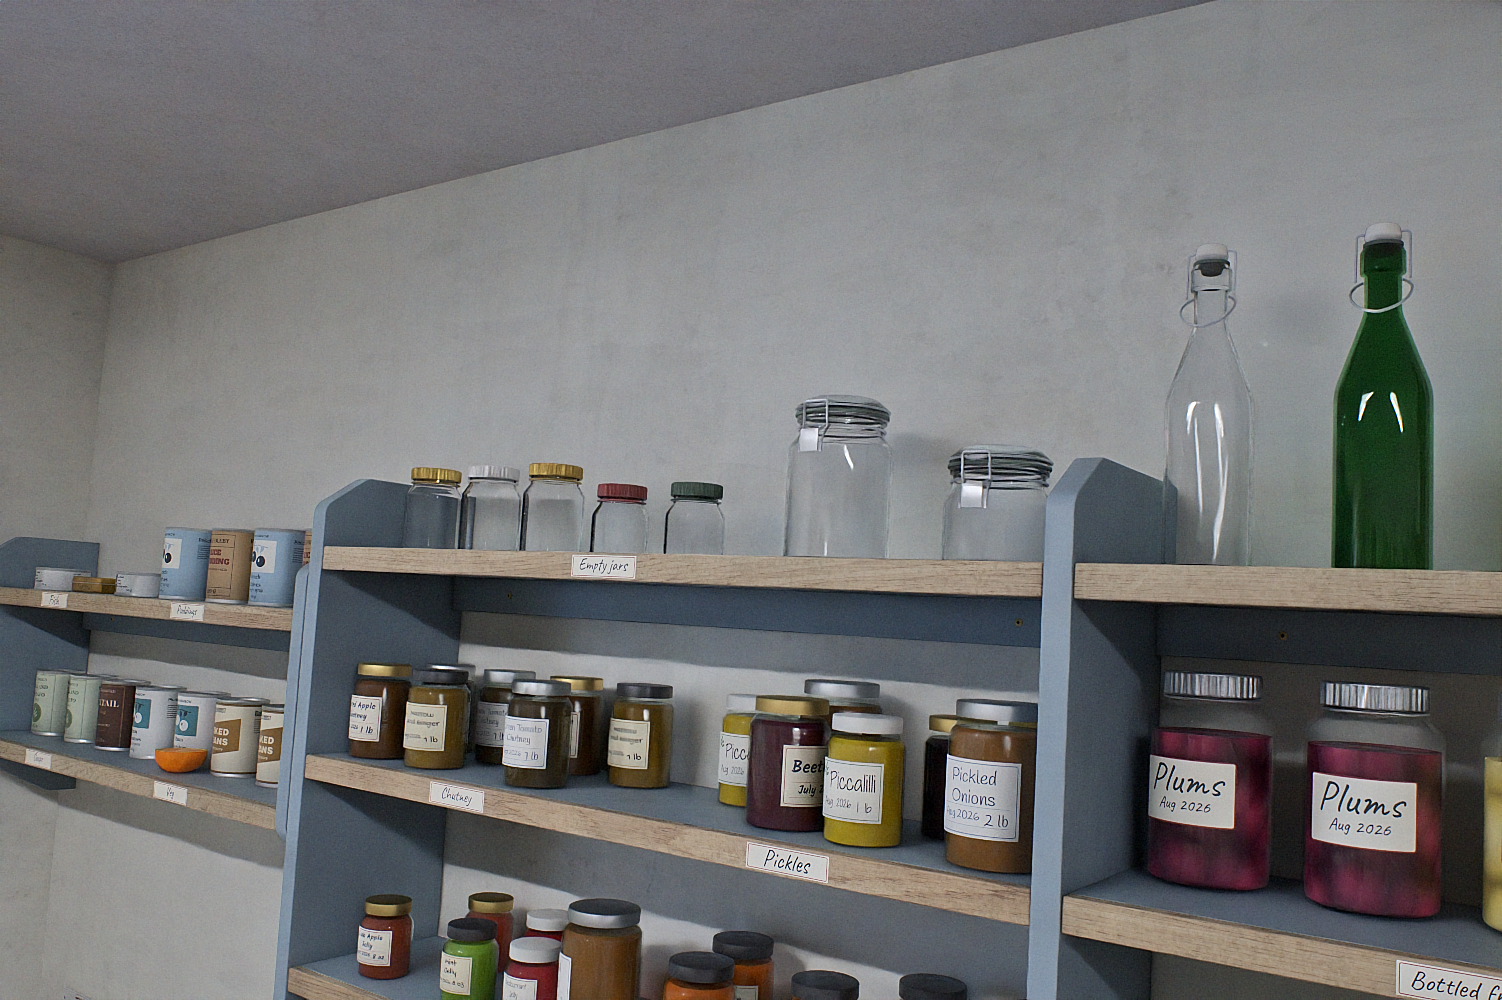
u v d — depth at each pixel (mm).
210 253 2155
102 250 2266
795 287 1408
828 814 1087
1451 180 1023
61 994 2186
